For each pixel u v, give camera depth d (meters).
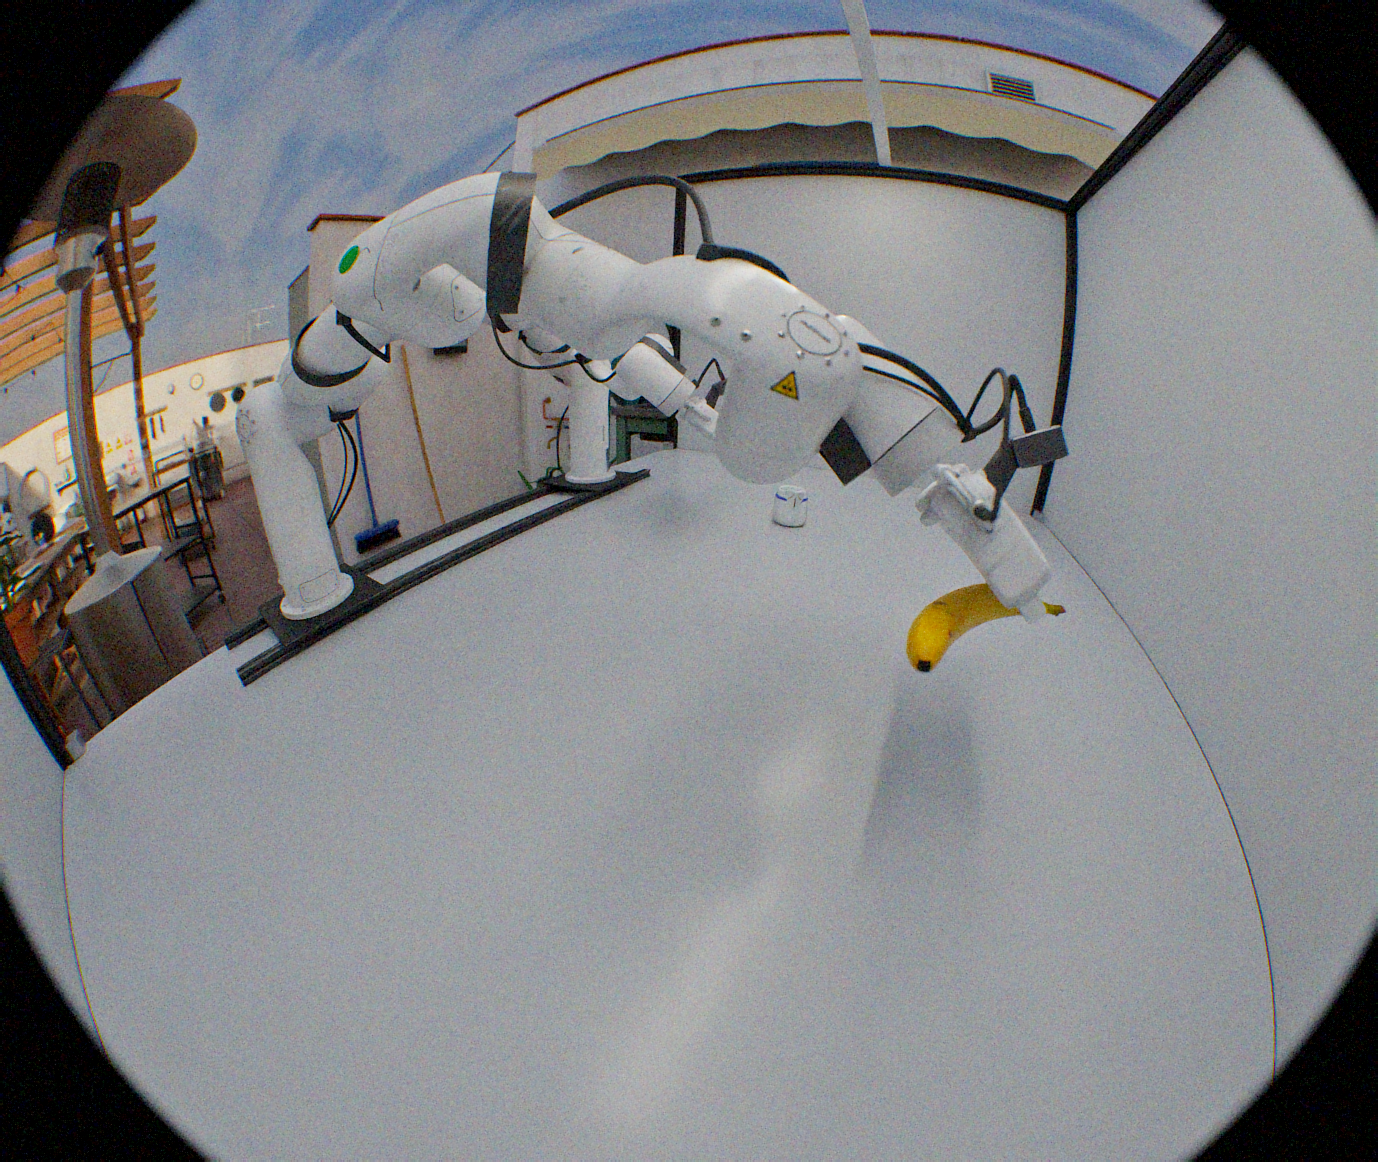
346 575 0.528
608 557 0.700
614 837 0.277
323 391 0.346
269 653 0.369
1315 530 0.124
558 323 0.276
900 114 0.965
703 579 0.645
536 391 2.622
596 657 0.469
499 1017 0.146
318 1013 0.100
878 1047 0.135
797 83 1.038
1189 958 0.089
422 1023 0.127
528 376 2.601
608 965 0.190
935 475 0.236
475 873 0.233
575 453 0.987
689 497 1.010
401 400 1.899
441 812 0.272
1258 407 0.204
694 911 0.229
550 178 1.920
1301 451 0.137
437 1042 0.119
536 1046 0.134
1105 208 0.486
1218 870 0.138
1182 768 0.261
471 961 0.175
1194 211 0.200
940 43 0.772
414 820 0.260
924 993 0.162
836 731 0.381
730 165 1.566
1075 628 0.539
